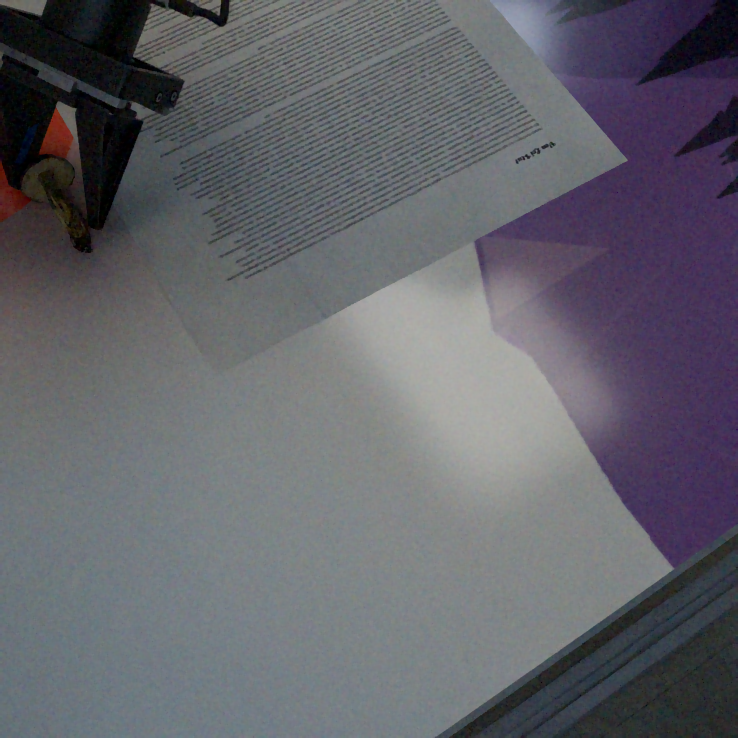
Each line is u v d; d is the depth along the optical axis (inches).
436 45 32.15
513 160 30.34
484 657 24.67
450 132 30.81
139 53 32.35
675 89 31.26
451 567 25.56
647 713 53.38
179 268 29.18
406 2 32.89
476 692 24.35
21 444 27.18
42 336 28.44
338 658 24.75
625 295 28.47
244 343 28.18
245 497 26.43
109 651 24.95
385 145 30.68
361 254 29.20
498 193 29.90
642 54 31.83
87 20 26.17
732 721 53.09
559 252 29.07
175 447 27.03
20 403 27.65
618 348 27.83
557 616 25.01
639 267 28.81
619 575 25.37
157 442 27.10
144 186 30.33
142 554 25.90
